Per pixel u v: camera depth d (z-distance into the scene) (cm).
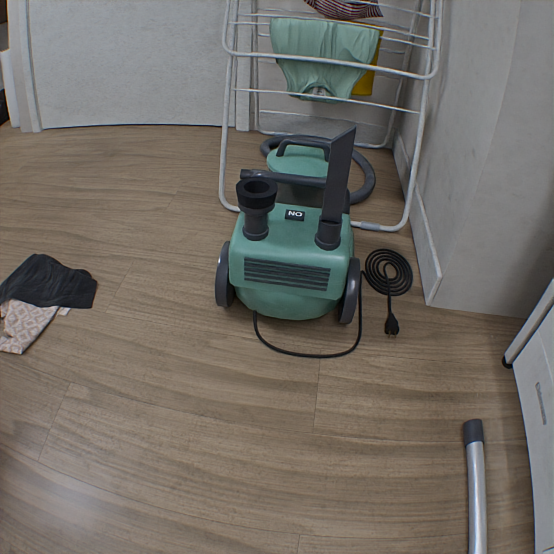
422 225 93.8
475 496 49.0
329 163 55.0
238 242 64.6
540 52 42.5
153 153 131.5
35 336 69.5
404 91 128.5
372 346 75.2
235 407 64.2
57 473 50.5
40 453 52.4
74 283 80.6
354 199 109.4
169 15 117.4
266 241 64.6
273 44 80.4
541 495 45.2
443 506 50.7
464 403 65.5
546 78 45.3
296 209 70.1
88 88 140.3
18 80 136.1
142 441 57.7
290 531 48.5
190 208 106.1
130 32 122.4
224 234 98.2
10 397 59.1
